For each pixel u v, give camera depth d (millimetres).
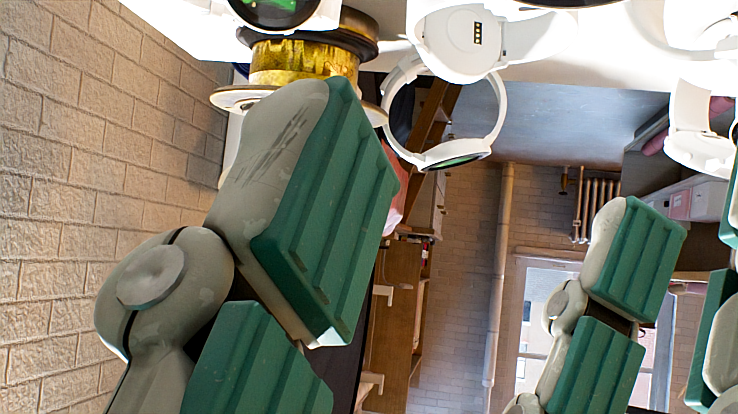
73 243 1378
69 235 1362
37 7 1202
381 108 402
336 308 80
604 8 356
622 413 174
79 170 1374
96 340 1498
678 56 194
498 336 6734
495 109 4568
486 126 5153
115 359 1588
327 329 81
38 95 1227
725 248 3746
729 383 113
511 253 6772
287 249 73
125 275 74
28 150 1215
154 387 64
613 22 375
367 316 1059
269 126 83
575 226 6476
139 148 1603
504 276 6766
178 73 1764
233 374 63
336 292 81
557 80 498
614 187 6510
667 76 461
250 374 64
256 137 84
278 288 78
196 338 70
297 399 71
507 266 6768
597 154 5819
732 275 125
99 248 1475
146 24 1580
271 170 78
